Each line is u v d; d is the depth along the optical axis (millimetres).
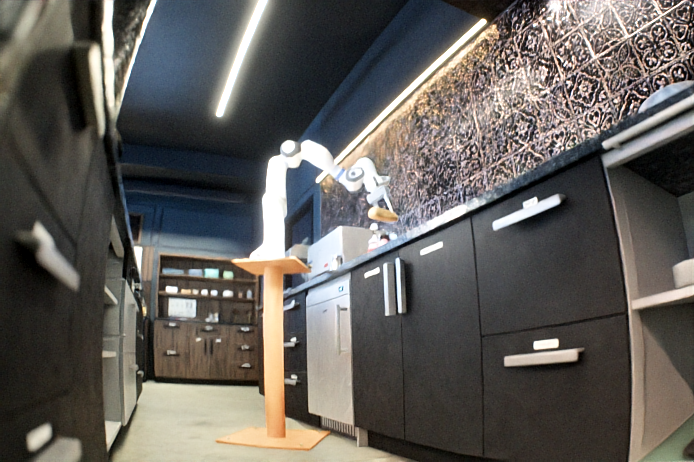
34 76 292
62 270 424
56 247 484
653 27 1165
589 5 1458
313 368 2350
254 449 1710
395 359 1583
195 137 5000
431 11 2684
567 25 1600
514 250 1095
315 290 2481
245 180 5667
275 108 4527
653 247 900
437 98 2581
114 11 828
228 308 6226
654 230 929
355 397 1846
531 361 948
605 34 1399
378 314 1739
